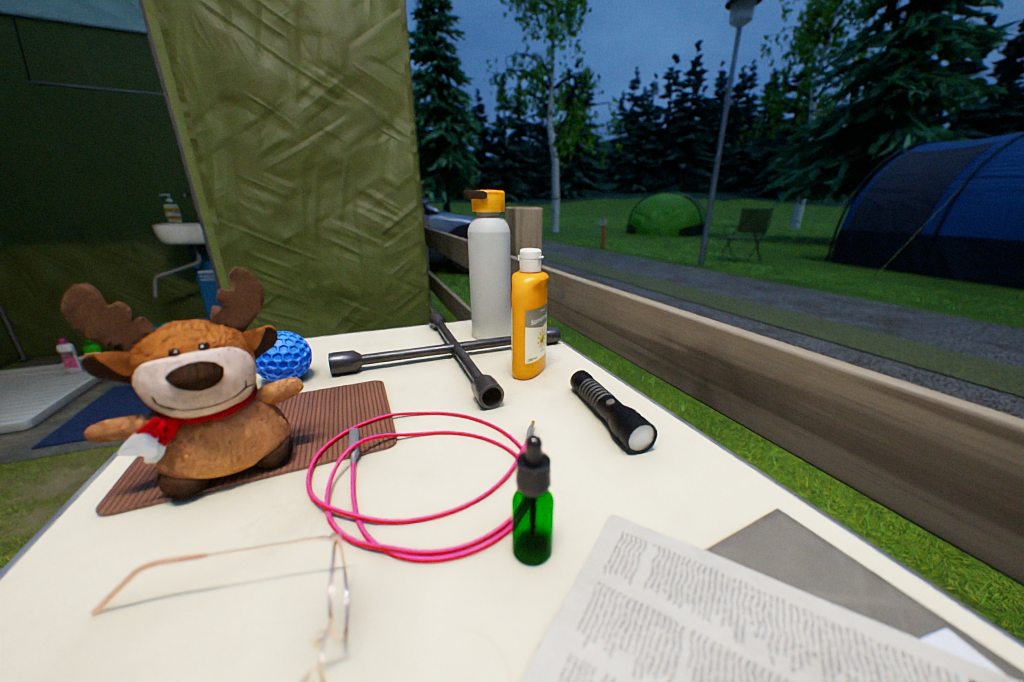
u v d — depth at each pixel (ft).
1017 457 0.861
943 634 0.693
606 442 1.264
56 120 6.956
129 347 0.910
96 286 7.906
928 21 27.841
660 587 0.775
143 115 7.387
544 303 1.686
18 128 6.827
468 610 0.736
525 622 0.715
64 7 6.362
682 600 0.749
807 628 0.702
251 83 4.367
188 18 4.029
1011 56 124.494
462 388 1.630
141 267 8.079
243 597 0.756
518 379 1.719
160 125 7.511
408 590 0.773
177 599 0.752
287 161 4.737
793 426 1.325
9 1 6.169
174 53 4.073
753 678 0.627
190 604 0.742
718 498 1.024
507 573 0.810
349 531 0.911
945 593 0.774
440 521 0.942
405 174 5.322
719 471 1.129
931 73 28.432
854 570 0.817
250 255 4.907
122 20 6.732
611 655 0.655
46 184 7.163
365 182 5.181
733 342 1.504
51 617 0.717
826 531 0.922
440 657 0.659
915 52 28.334
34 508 4.041
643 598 0.753
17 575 0.797
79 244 7.616
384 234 5.460
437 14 60.581
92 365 0.876
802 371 1.273
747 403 1.481
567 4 40.670
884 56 29.921
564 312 2.781
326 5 4.457
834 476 1.223
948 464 0.969
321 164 4.909
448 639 0.686
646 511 0.978
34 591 0.765
